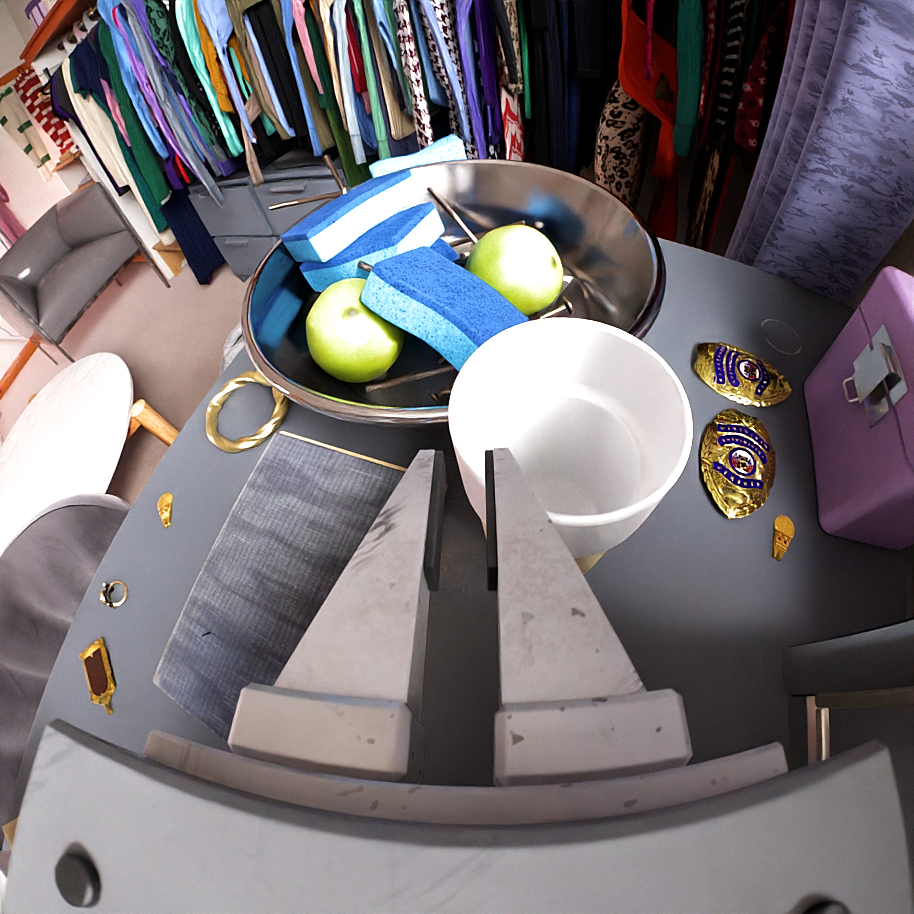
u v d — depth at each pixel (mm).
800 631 175
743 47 344
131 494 1209
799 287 301
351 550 227
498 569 70
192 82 677
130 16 494
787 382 248
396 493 87
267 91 726
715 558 207
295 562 227
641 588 207
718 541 211
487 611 215
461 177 336
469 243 369
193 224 1422
